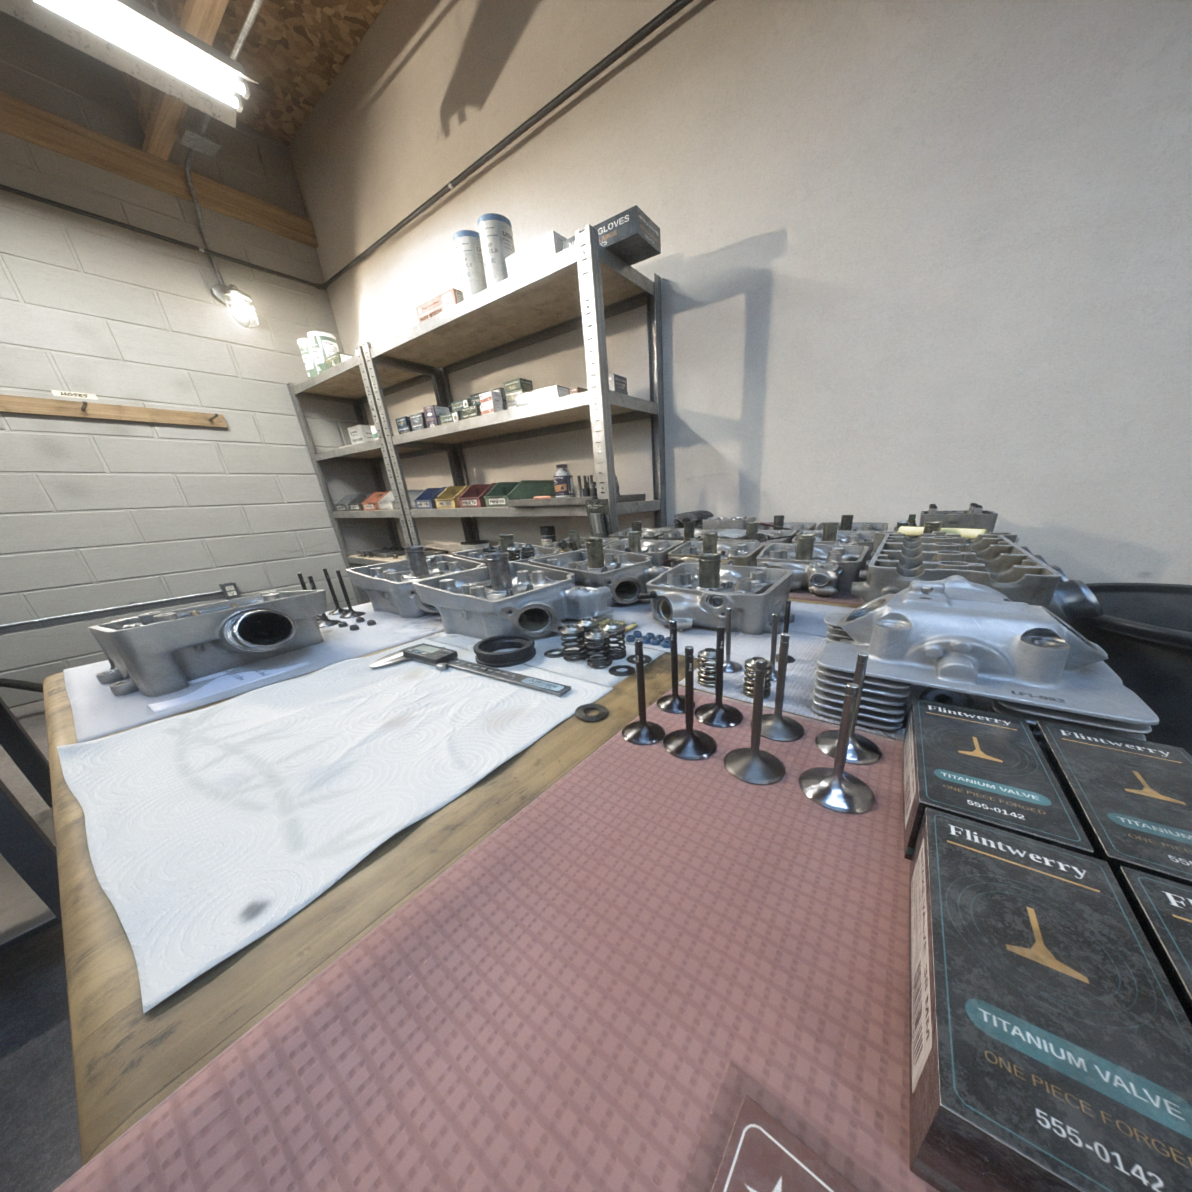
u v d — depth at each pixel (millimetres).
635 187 1269
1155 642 679
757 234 1136
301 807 242
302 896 186
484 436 1933
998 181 872
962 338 980
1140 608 937
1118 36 741
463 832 219
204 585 2142
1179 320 804
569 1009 141
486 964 155
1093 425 911
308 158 2064
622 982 148
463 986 147
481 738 303
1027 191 855
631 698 353
